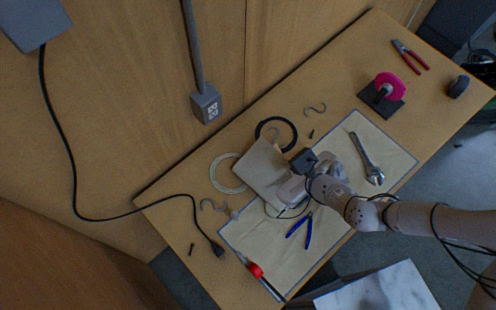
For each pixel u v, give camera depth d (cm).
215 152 128.4
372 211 84.1
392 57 143.7
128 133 94.0
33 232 78.3
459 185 219.0
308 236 116.8
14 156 72.3
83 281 82.7
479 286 72.1
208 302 194.1
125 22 67.2
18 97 63.0
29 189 82.8
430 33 250.0
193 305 193.5
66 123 75.5
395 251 204.6
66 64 64.8
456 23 232.6
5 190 77.7
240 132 131.4
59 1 50.4
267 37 109.6
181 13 75.8
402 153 128.7
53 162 81.7
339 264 201.7
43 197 88.7
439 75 140.7
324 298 115.4
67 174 88.6
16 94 62.3
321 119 133.5
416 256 203.7
